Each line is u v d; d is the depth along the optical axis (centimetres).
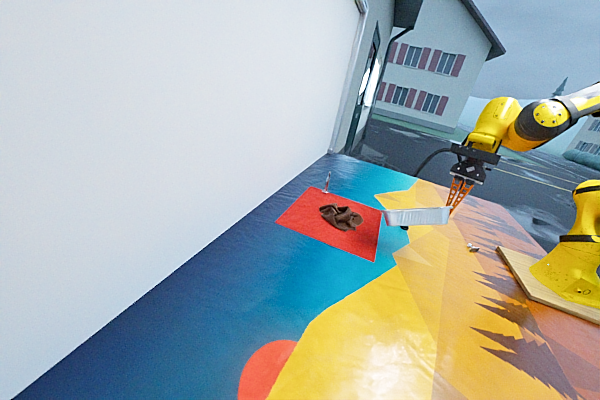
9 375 25.3
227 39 42.8
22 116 20.4
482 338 49.0
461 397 37.3
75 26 21.8
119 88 28.2
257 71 55.8
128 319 39.0
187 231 51.3
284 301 49.9
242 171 65.9
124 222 35.4
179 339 38.1
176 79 35.8
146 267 42.7
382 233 82.7
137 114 31.8
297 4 61.4
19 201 22.2
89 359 32.2
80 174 27.2
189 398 31.0
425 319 51.7
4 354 24.4
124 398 29.3
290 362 38.5
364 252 70.8
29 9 18.4
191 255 55.5
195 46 36.8
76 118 24.9
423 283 62.7
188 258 54.7
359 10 121.3
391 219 66.0
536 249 93.1
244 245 63.8
